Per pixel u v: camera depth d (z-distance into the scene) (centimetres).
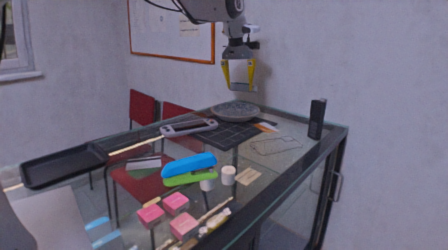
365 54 79.3
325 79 90.9
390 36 72.8
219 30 122.9
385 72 76.1
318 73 92.4
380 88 78.1
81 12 168.3
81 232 34.9
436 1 61.4
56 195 42.9
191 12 71.6
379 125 80.6
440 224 69.9
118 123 210.2
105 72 192.4
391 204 81.8
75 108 179.5
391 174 80.3
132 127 220.7
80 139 186.9
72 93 175.7
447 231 68.0
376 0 73.2
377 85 78.6
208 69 134.5
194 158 51.2
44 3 148.1
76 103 179.4
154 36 163.1
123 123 213.9
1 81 137.8
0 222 24.3
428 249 73.3
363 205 89.4
